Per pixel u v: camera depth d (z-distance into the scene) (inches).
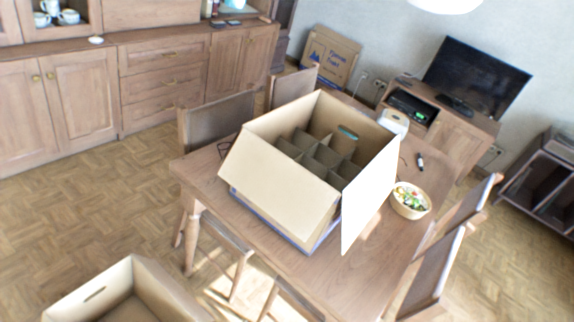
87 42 68.27
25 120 64.42
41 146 70.42
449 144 109.95
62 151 74.86
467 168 109.25
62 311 44.78
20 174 71.19
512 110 111.08
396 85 124.17
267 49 114.79
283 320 62.52
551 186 101.33
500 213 109.09
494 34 105.94
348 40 136.75
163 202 76.07
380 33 128.59
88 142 79.10
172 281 54.55
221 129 54.85
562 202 110.62
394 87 123.46
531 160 98.00
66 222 65.70
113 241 65.42
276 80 63.17
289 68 153.07
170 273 63.62
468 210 50.41
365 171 36.40
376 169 39.52
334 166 44.87
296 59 157.63
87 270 59.69
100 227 66.95
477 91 105.42
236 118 56.68
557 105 102.76
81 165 77.74
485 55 100.22
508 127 113.80
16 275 55.61
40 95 63.98
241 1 108.55
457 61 105.65
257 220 41.76
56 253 60.44
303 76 69.68
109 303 53.74
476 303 77.66
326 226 36.64
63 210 67.53
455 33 112.77
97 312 52.28
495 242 96.87
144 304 57.76
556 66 99.19
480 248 93.06
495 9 103.18
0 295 52.61
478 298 78.98
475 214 47.79
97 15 69.09
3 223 61.86
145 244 66.84
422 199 51.57
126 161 82.59
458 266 85.42
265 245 39.19
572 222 99.20
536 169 111.82
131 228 68.73
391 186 47.37
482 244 94.62
